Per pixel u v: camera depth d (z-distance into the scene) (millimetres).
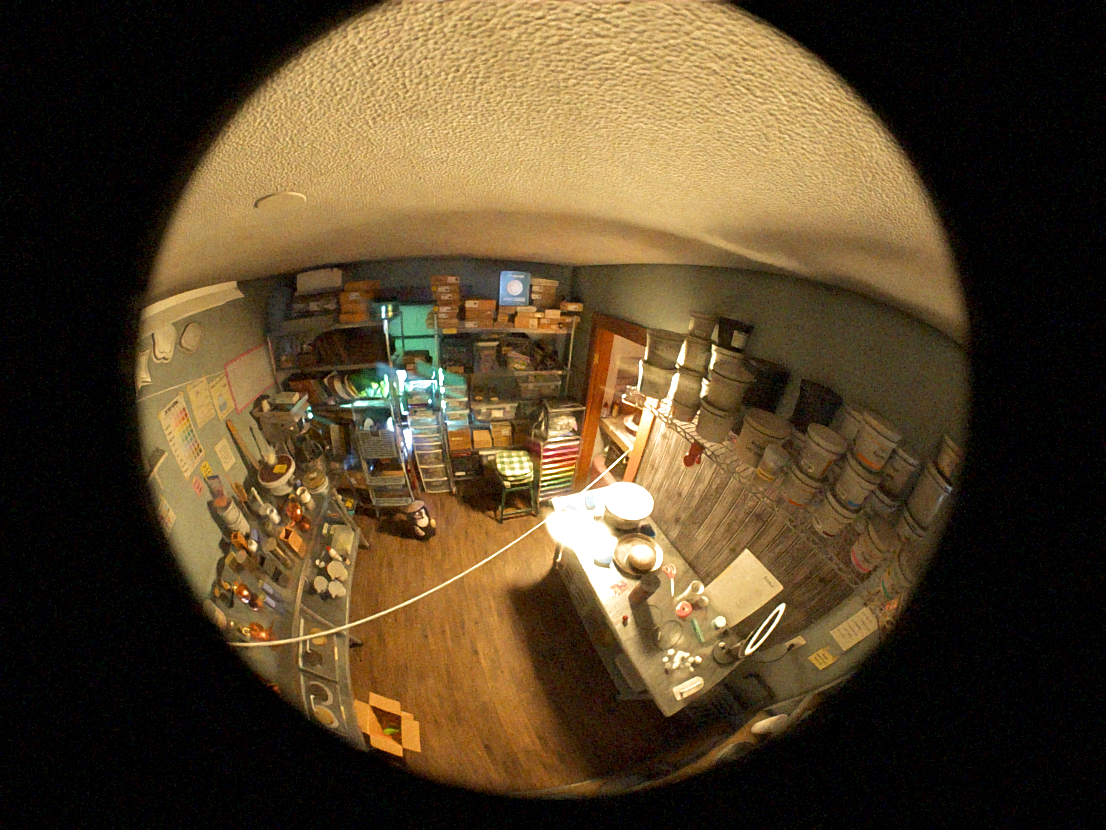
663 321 1374
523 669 953
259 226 246
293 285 1513
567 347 2760
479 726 425
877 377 337
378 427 2073
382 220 591
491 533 2134
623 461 2055
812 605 345
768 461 511
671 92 109
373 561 1509
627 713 564
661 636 704
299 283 1246
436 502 2371
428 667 803
